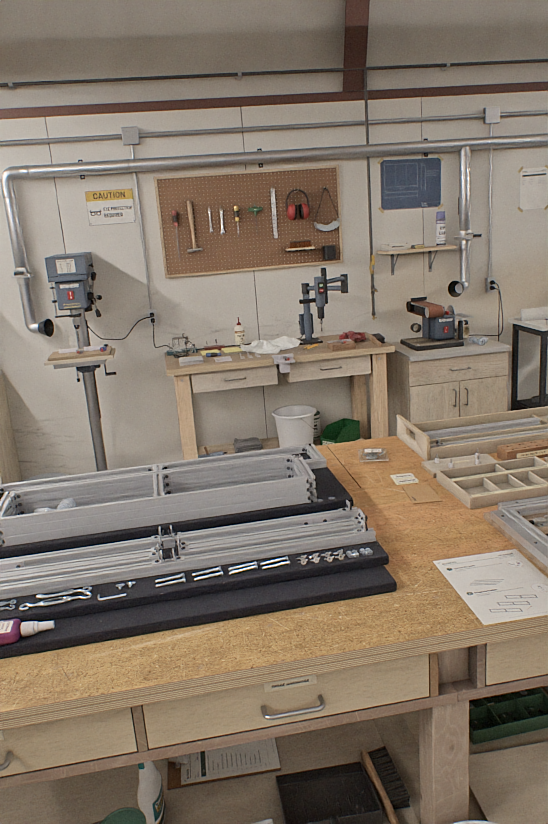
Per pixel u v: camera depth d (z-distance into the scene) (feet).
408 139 15.246
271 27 14.212
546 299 16.788
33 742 4.395
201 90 14.282
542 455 7.477
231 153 14.380
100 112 14.039
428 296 16.243
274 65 14.405
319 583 5.131
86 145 14.149
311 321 15.310
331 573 5.247
